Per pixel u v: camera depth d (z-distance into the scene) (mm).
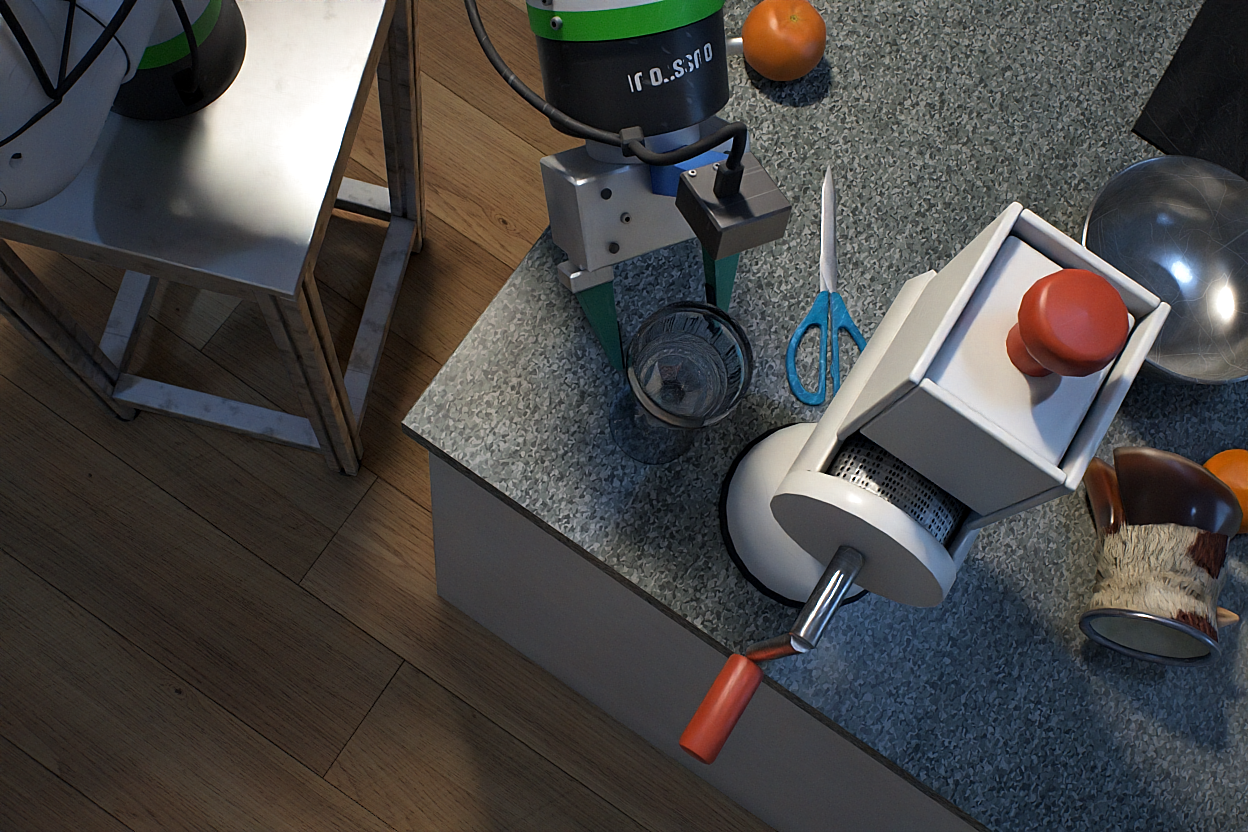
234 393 1711
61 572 1615
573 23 574
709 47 595
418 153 1525
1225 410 884
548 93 619
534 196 1854
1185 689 824
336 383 1324
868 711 790
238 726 1596
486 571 1180
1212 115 946
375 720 1623
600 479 805
